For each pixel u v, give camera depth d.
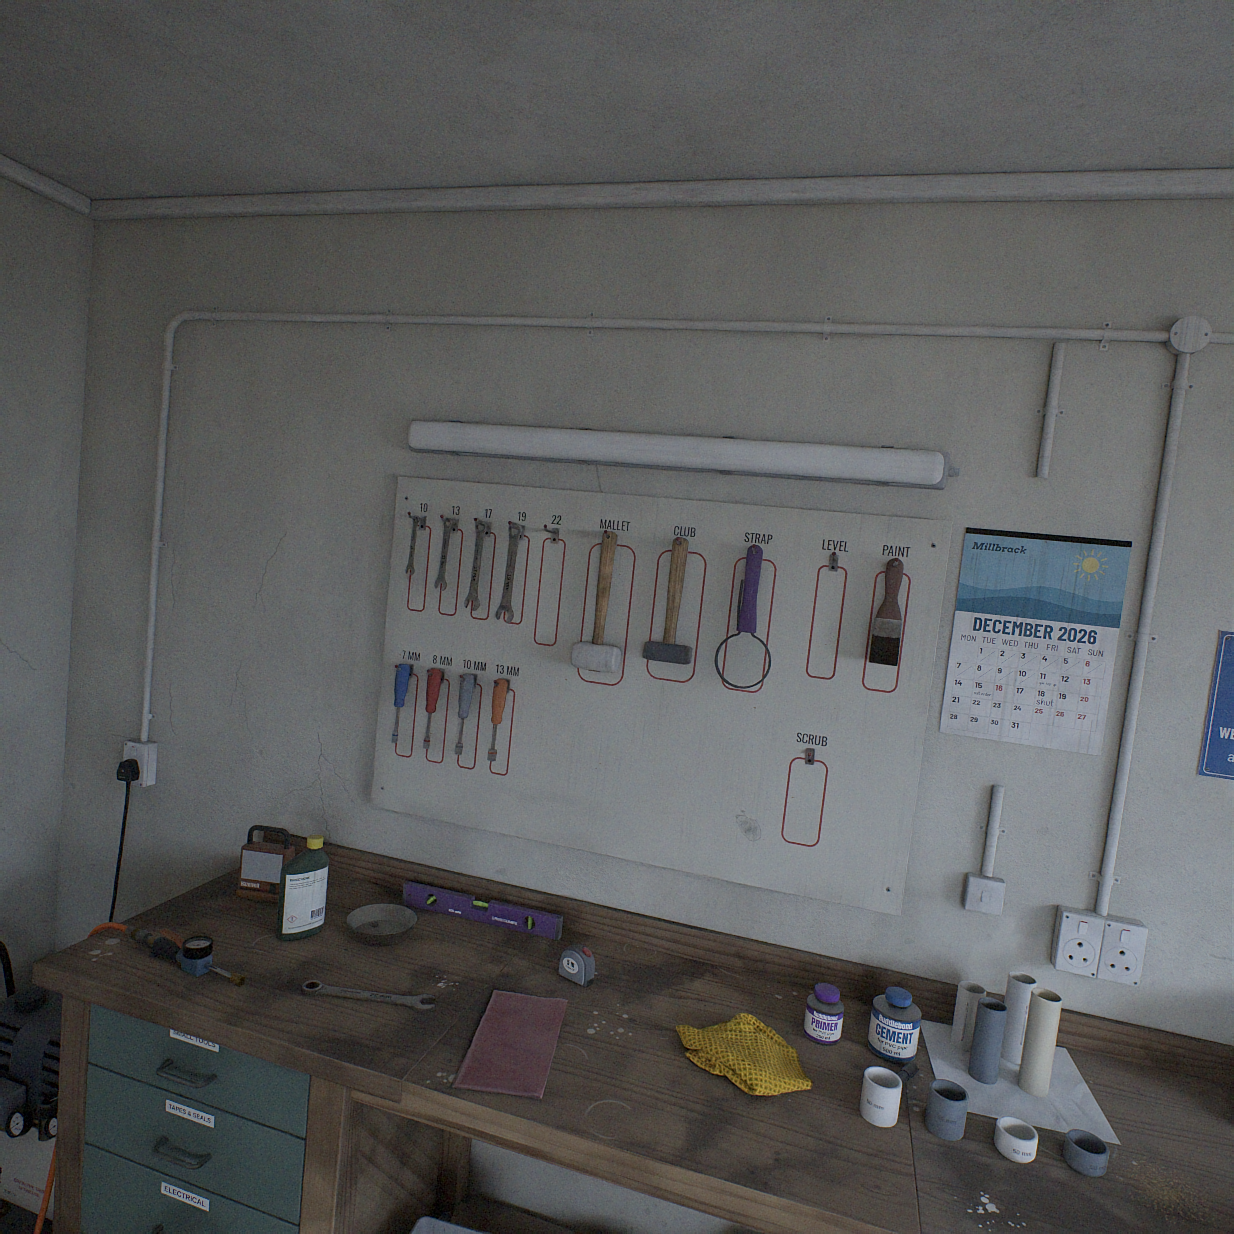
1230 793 1.531
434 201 1.899
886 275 1.666
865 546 1.666
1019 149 1.481
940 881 1.684
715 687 1.765
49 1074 1.842
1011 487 1.616
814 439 1.719
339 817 2.086
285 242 2.063
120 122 1.730
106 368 2.240
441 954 1.727
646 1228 1.897
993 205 1.604
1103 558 1.571
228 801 2.183
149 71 1.516
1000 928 1.655
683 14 1.210
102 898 2.322
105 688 2.287
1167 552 1.545
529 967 1.711
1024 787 1.632
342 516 2.048
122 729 2.275
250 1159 1.455
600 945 1.840
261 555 2.121
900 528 1.646
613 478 1.846
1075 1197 1.202
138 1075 1.520
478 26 1.288
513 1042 1.441
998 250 1.605
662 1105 1.318
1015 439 1.611
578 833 1.868
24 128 1.801
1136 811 1.577
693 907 1.834
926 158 1.547
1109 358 1.559
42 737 2.269
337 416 2.040
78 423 2.261
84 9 1.341
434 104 1.536
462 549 1.921
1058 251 1.576
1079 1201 1.194
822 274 1.701
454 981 1.626
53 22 1.386
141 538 2.229
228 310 2.119
